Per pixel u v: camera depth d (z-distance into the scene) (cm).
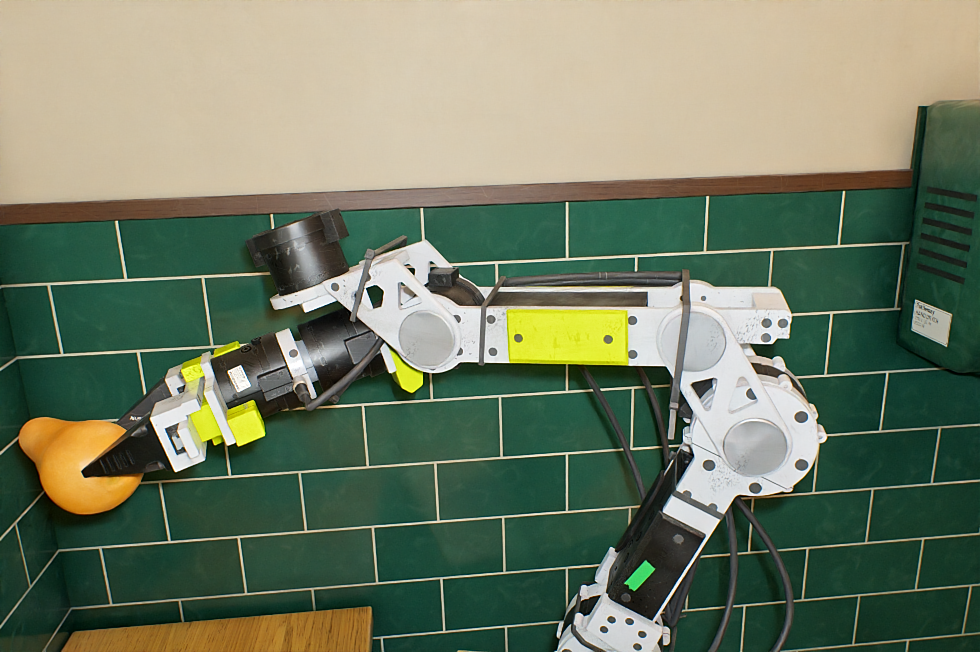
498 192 81.1
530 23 77.3
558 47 78.2
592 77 79.4
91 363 82.0
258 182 79.1
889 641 103.0
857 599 100.6
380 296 83.0
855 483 95.6
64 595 88.4
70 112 75.5
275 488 88.1
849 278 87.8
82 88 75.0
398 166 80.0
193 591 90.8
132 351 82.1
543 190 81.5
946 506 97.8
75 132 76.0
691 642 99.9
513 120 79.8
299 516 89.4
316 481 88.4
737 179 83.3
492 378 87.0
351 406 86.3
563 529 93.3
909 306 86.0
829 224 85.7
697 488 56.0
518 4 76.7
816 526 96.8
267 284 81.5
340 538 90.7
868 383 91.8
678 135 81.9
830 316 88.9
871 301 88.8
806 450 53.4
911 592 101.1
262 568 90.9
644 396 89.4
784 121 82.6
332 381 60.6
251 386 58.2
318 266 58.7
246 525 89.1
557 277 60.8
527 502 91.8
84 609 90.1
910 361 91.5
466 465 89.7
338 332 60.1
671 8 78.2
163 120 76.5
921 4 80.5
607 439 90.5
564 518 92.9
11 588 77.5
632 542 62.1
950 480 96.8
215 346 82.8
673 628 67.6
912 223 85.4
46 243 78.1
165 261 79.8
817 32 80.3
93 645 87.0
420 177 80.5
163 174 77.9
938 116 80.0
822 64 81.3
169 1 73.6
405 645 95.8
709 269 85.8
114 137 76.5
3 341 78.5
